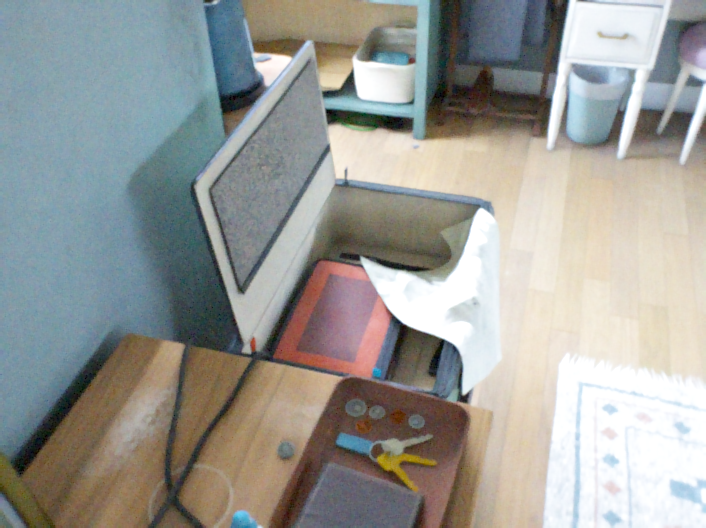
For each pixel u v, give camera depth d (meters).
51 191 0.802
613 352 2.044
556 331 2.113
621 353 2.040
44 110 0.770
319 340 1.207
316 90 1.263
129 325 1.012
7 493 0.627
